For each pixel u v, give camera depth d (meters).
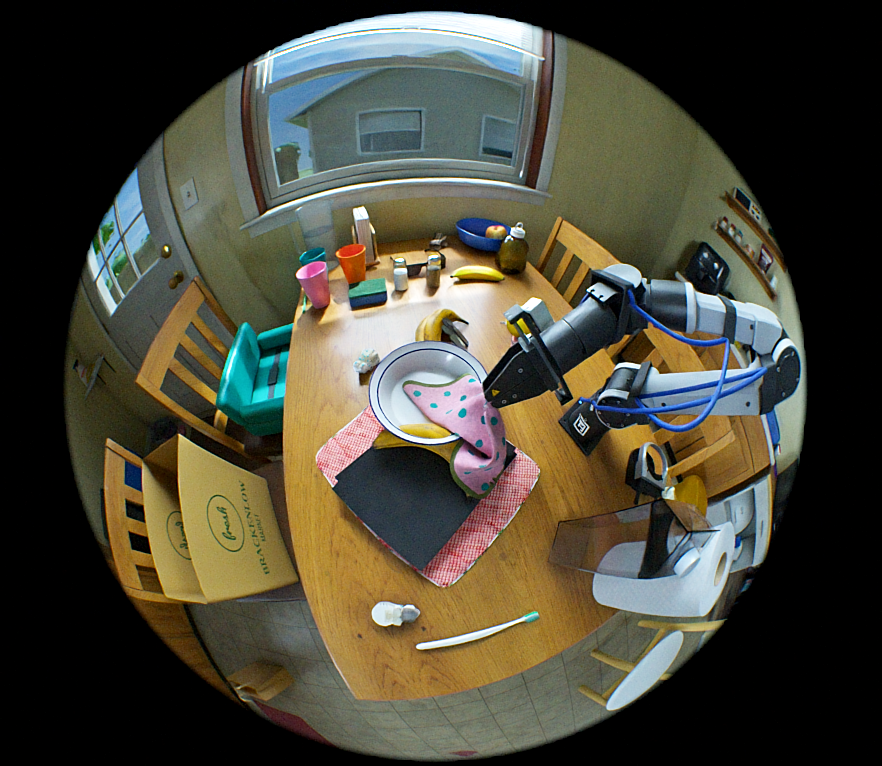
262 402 0.521
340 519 0.296
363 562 0.264
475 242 0.661
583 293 1.281
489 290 0.590
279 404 0.523
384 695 0.116
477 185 0.617
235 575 0.223
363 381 0.425
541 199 0.700
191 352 0.428
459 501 0.299
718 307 0.094
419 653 0.182
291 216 0.541
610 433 0.379
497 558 0.273
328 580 0.241
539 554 0.272
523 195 0.681
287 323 0.909
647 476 0.274
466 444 0.313
